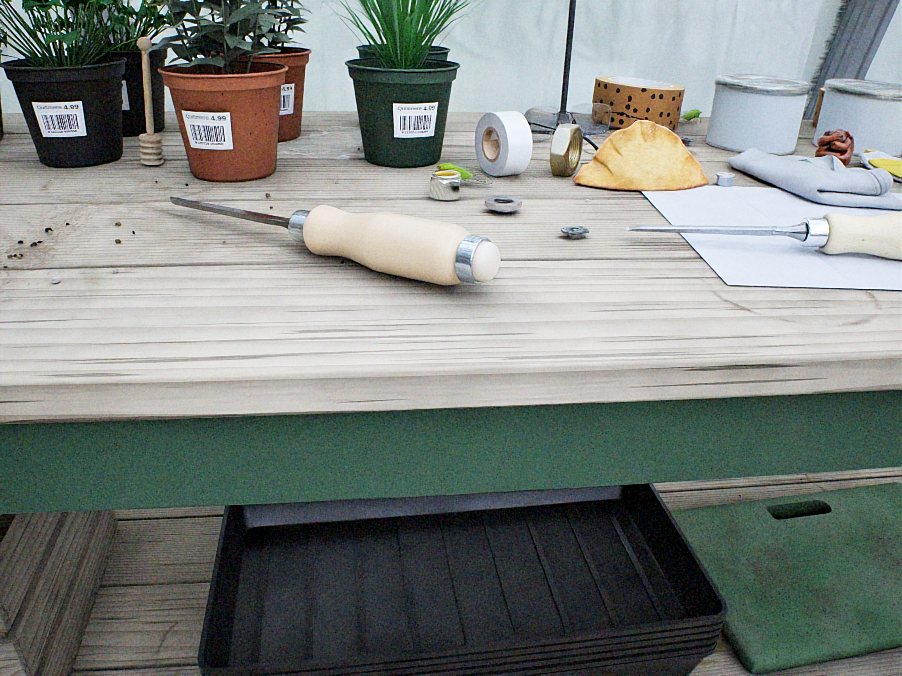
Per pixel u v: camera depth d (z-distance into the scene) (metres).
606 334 0.364
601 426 0.391
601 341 0.357
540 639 0.704
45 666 0.710
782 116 0.755
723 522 0.996
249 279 0.414
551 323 0.374
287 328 0.359
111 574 0.911
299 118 0.760
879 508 1.030
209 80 0.549
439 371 0.331
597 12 1.119
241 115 0.573
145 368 0.319
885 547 0.959
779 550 0.951
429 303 0.391
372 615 0.799
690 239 0.501
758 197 0.610
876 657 0.827
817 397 0.401
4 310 0.368
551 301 0.399
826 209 0.585
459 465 0.392
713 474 0.417
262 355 0.333
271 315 0.372
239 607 0.801
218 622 0.736
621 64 1.184
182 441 0.364
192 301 0.385
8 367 0.315
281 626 0.780
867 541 0.968
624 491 0.987
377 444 0.379
